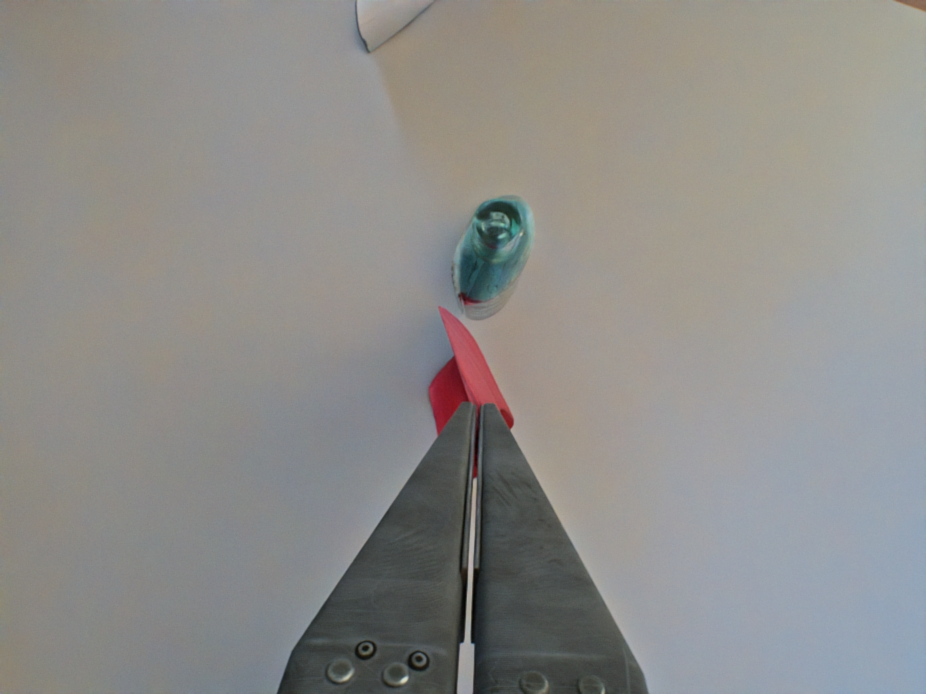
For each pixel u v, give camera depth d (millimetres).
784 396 475
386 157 499
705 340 480
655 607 467
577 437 478
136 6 515
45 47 515
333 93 504
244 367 490
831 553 466
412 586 122
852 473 470
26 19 517
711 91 495
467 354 367
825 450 472
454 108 500
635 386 479
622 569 470
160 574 480
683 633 465
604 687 101
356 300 491
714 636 464
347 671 103
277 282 494
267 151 502
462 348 356
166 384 491
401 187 497
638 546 471
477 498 153
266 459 484
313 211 497
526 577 126
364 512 479
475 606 134
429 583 123
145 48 512
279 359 489
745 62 495
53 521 486
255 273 495
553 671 105
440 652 108
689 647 464
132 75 510
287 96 505
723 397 477
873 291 479
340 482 481
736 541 469
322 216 497
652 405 478
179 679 474
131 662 476
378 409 484
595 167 493
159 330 494
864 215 484
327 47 507
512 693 101
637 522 472
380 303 490
